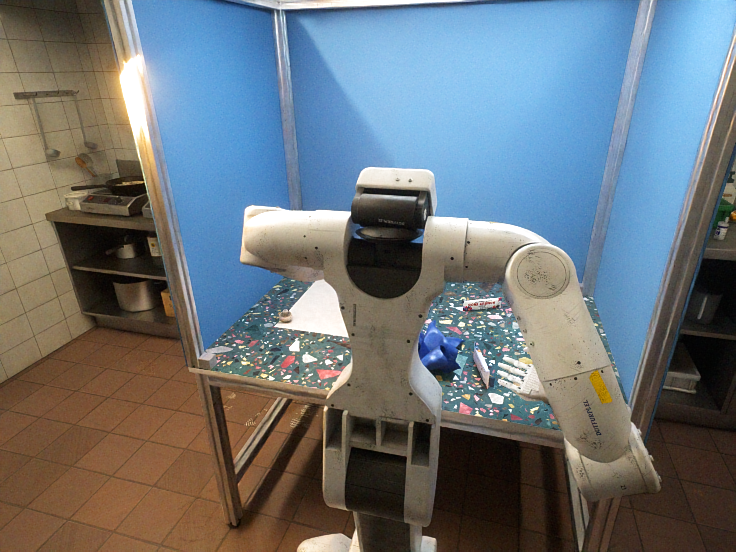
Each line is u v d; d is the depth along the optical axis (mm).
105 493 1901
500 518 1763
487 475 1944
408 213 705
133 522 1778
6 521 1803
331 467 833
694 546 1666
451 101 1706
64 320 2889
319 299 1833
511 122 1681
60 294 2844
